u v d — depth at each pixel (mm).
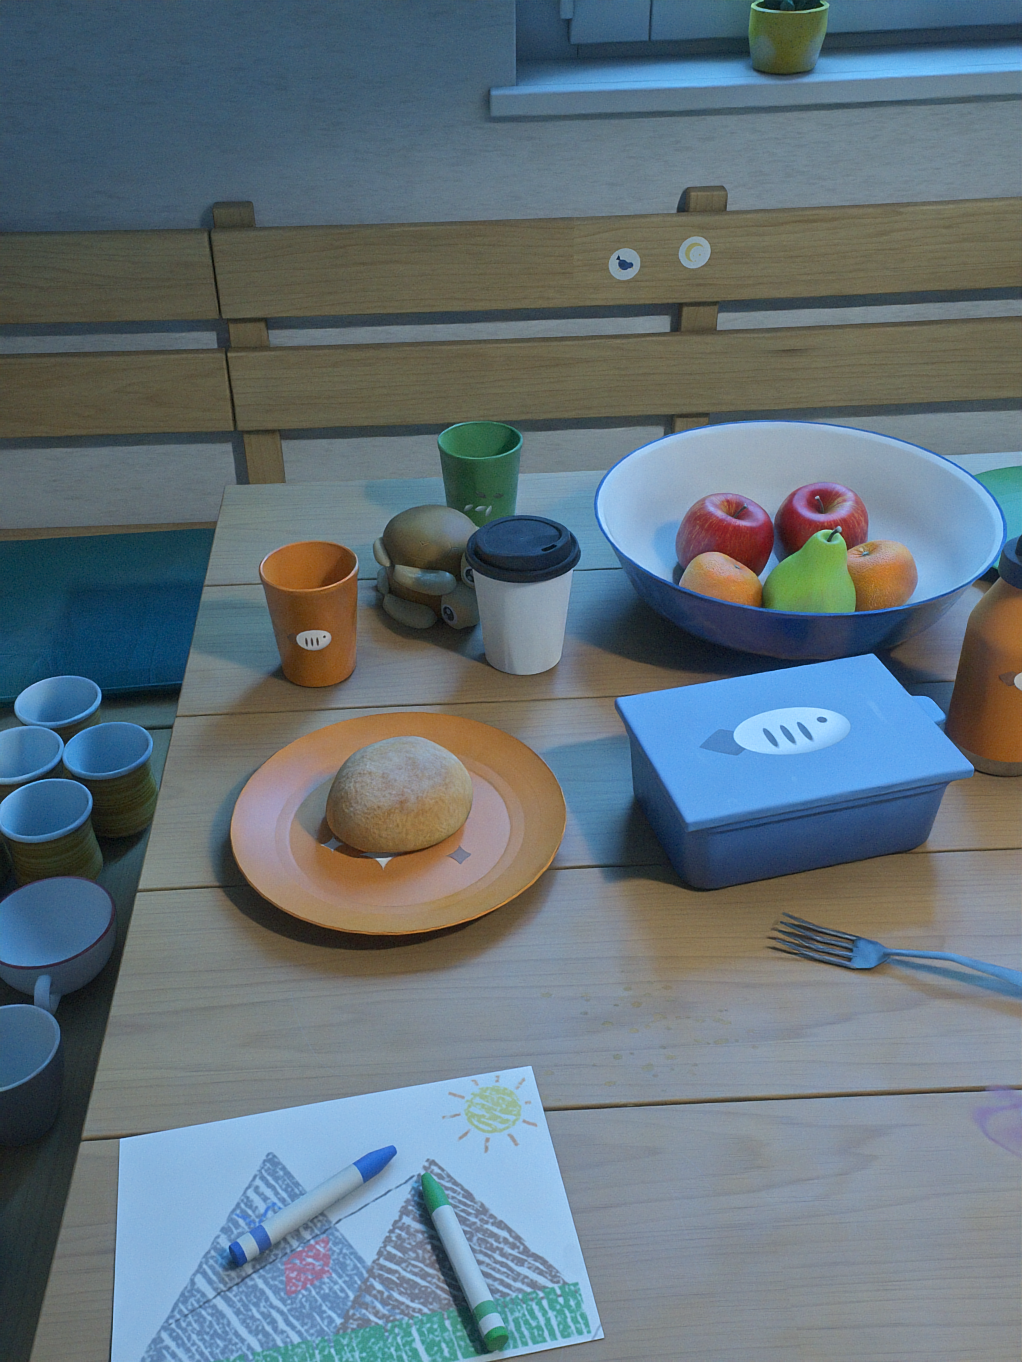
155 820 917
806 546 1020
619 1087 739
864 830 854
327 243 1608
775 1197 687
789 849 847
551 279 1645
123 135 1582
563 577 1000
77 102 1561
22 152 1588
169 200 1624
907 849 878
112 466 1806
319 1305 646
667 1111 727
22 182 1606
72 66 1541
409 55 1551
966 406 1825
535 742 977
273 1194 691
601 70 1620
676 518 1171
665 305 1725
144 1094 742
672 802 822
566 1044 763
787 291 1670
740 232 1627
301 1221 672
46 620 1572
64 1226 682
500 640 1027
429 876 861
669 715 886
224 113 1575
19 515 1839
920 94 1578
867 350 1718
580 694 1022
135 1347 632
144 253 1604
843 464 1178
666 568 1127
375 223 1650
